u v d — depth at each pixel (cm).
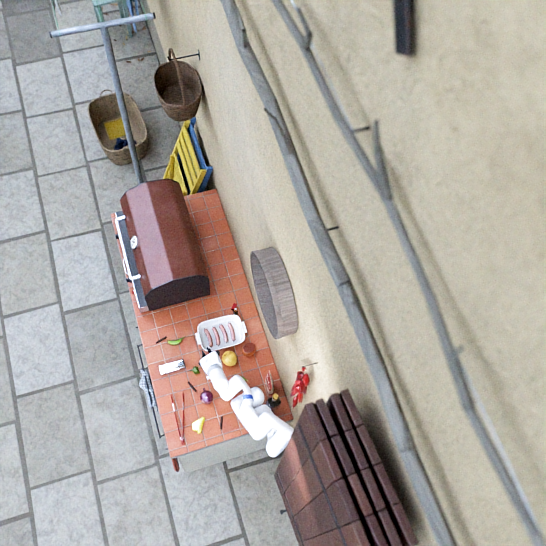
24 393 420.0
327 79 153.9
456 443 134.9
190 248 345.9
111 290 455.7
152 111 529.9
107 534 384.4
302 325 257.0
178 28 383.4
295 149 184.6
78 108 527.5
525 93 82.8
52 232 474.5
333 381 229.8
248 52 196.3
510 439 111.2
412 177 122.1
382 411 180.8
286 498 289.2
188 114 349.1
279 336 266.7
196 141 407.4
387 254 145.3
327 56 149.8
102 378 427.0
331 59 147.7
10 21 567.1
